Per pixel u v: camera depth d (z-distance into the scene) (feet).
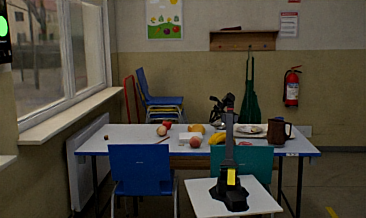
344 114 13.453
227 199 5.455
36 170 6.916
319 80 13.236
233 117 6.001
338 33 12.847
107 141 7.769
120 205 9.639
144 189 7.094
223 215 5.152
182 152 6.970
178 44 13.240
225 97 6.836
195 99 13.644
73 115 8.117
